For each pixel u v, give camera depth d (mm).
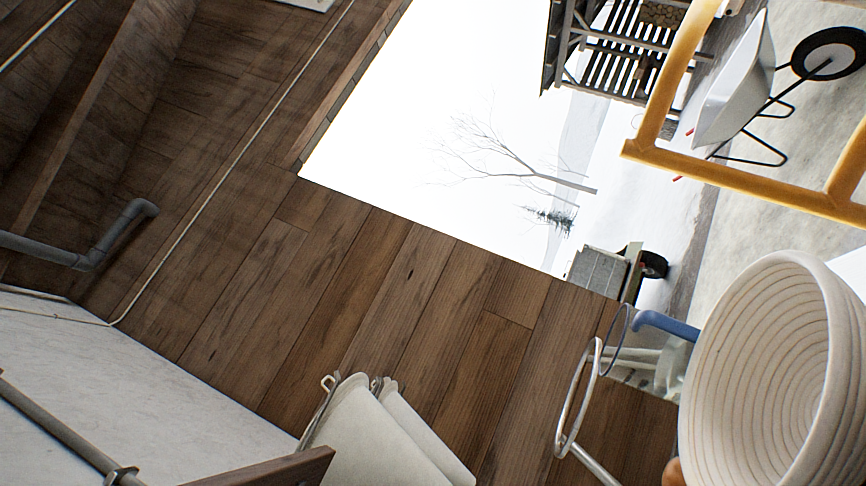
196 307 1563
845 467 266
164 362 1450
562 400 1292
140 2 1787
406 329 1436
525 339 1376
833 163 2160
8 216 1368
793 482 266
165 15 2080
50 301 1505
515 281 1459
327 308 1503
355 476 764
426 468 809
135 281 1641
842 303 287
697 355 488
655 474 1187
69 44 1636
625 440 1228
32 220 1526
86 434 797
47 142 1484
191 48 2156
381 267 1542
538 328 1388
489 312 1426
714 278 3143
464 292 1467
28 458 656
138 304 1599
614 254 4199
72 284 1668
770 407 420
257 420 1329
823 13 3011
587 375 1310
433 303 1464
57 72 1596
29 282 1522
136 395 1076
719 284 3010
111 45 1664
